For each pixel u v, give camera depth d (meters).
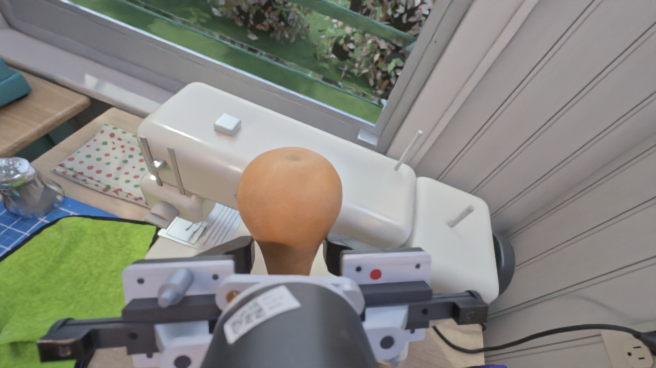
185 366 0.095
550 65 0.407
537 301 0.521
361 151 0.284
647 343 0.317
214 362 0.069
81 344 0.100
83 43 0.617
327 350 0.066
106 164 0.496
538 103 0.449
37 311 0.344
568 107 0.442
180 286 0.104
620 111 0.426
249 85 0.583
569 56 0.393
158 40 0.565
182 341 0.095
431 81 0.451
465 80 0.436
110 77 0.618
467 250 0.262
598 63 0.390
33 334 0.316
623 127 0.442
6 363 0.299
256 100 0.607
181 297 0.105
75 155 0.488
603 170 0.494
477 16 0.373
